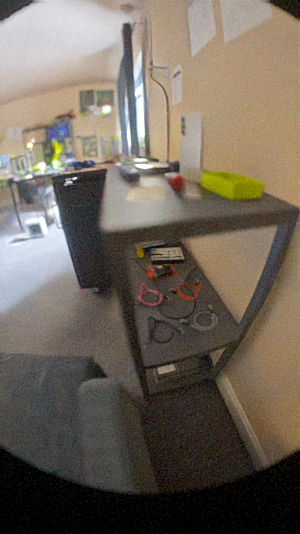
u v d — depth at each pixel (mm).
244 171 444
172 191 341
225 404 562
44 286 1298
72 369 426
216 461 323
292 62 185
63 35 1099
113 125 3556
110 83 3069
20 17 574
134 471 128
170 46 663
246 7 184
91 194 890
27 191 2118
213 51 391
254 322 456
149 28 623
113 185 407
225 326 500
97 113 3347
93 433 183
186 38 499
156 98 1093
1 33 658
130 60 1133
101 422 204
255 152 385
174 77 729
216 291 690
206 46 410
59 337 908
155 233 220
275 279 345
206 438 429
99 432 186
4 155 2974
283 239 292
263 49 229
